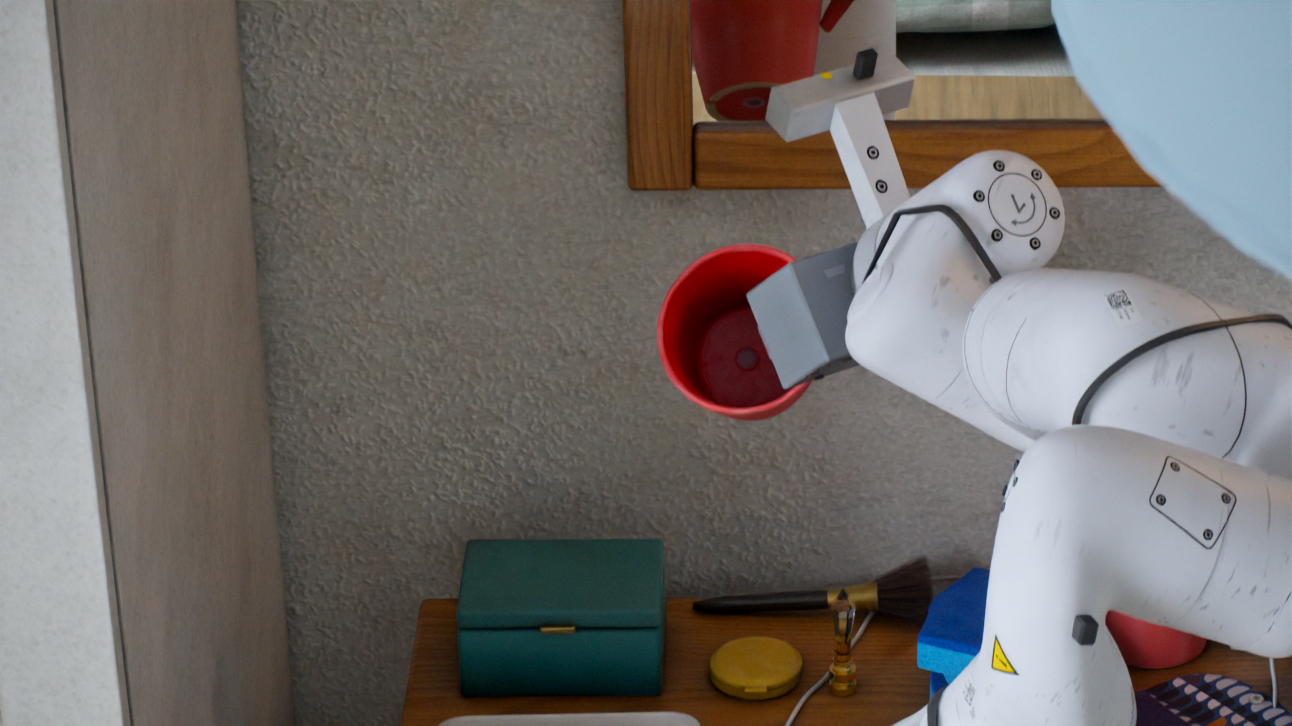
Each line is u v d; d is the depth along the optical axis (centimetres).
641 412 265.5
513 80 253.7
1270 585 172.8
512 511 269.7
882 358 205.5
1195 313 181.3
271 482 265.1
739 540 270.2
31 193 192.2
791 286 219.5
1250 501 173.1
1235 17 48.9
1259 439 181.3
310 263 260.7
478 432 266.7
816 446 266.3
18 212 192.8
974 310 193.2
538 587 257.4
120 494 206.2
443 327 262.8
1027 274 191.9
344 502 269.7
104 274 201.9
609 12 251.2
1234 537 172.2
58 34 190.3
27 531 201.8
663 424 265.9
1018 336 185.6
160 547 219.0
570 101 254.3
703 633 264.8
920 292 204.5
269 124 255.8
